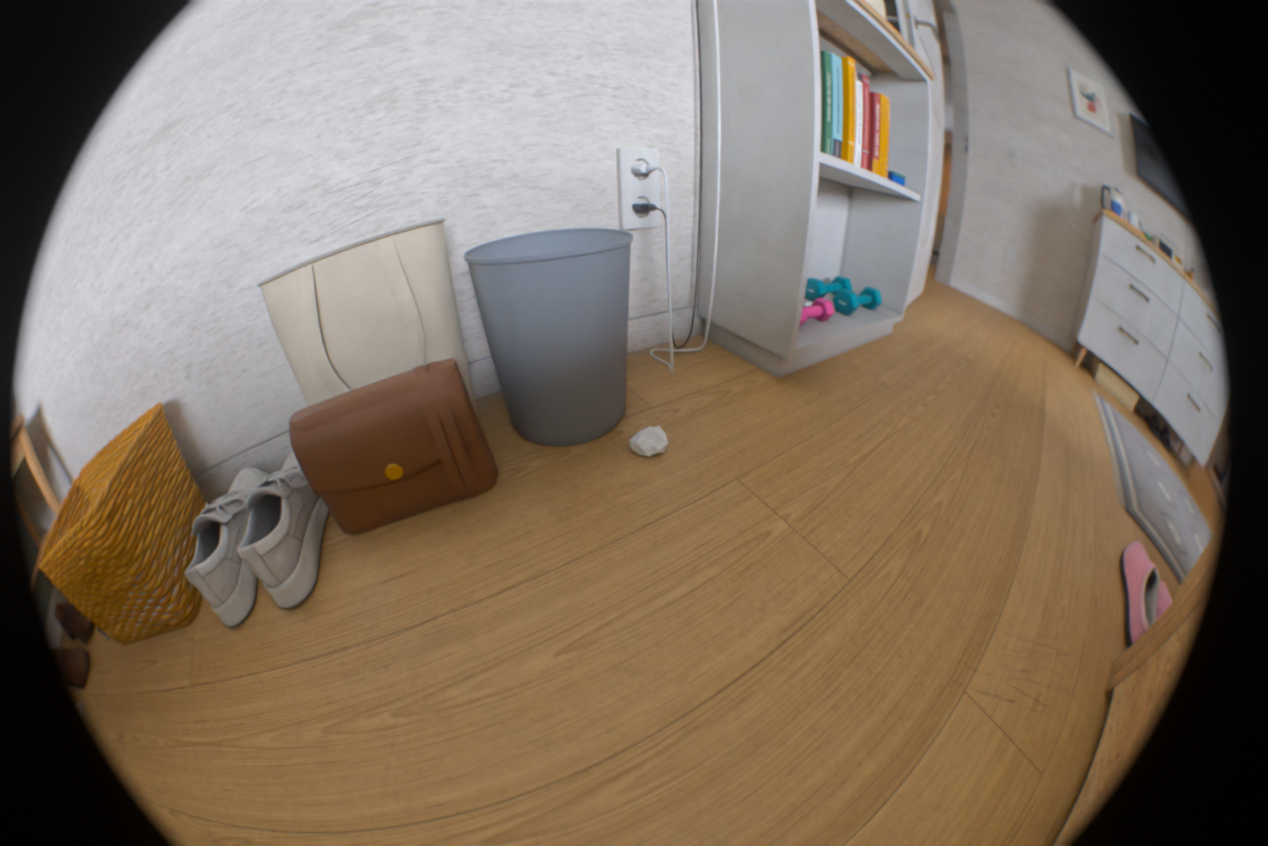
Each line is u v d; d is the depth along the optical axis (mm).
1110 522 259
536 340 420
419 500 417
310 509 384
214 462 393
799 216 481
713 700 256
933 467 456
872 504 414
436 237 383
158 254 189
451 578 358
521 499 452
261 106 191
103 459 180
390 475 371
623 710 255
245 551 249
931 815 113
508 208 496
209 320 305
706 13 374
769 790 184
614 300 433
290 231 333
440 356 452
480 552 387
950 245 1584
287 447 478
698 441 531
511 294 385
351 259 332
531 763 215
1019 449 466
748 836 154
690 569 366
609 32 373
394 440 362
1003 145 884
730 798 185
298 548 325
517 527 416
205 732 124
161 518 224
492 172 450
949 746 161
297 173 293
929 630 266
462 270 514
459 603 335
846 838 129
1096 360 780
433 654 287
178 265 227
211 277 279
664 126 524
